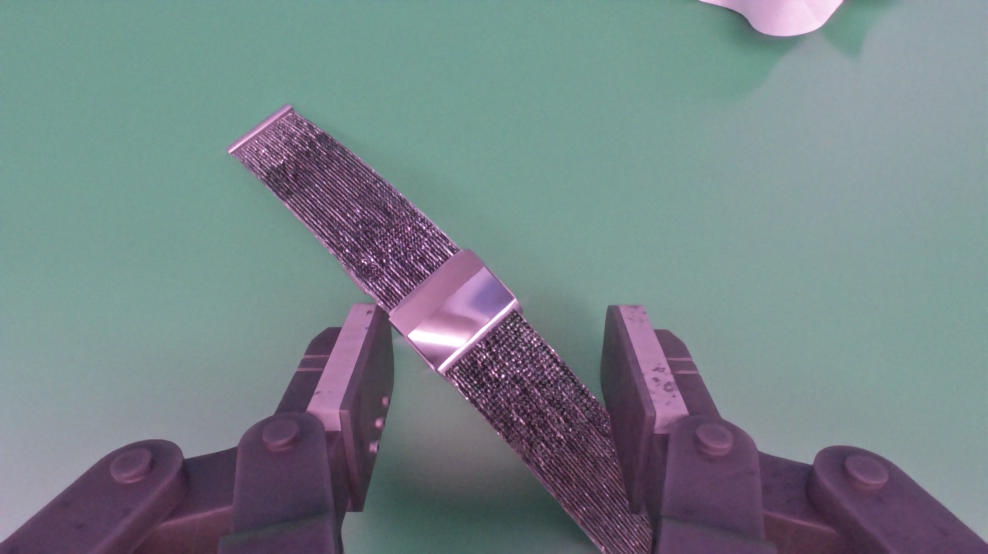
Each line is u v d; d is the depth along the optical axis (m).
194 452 0.137
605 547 0.125
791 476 0.088
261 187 0.155
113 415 0.138
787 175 0.165
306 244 0.152
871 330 0.154
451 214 0.156
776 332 0.153
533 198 0.159
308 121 0.152
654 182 0.162
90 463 0.135
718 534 0.067
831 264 0.158
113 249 0.149
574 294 0.152
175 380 0.141
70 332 0.143
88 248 0.148
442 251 0.123
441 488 0.138
